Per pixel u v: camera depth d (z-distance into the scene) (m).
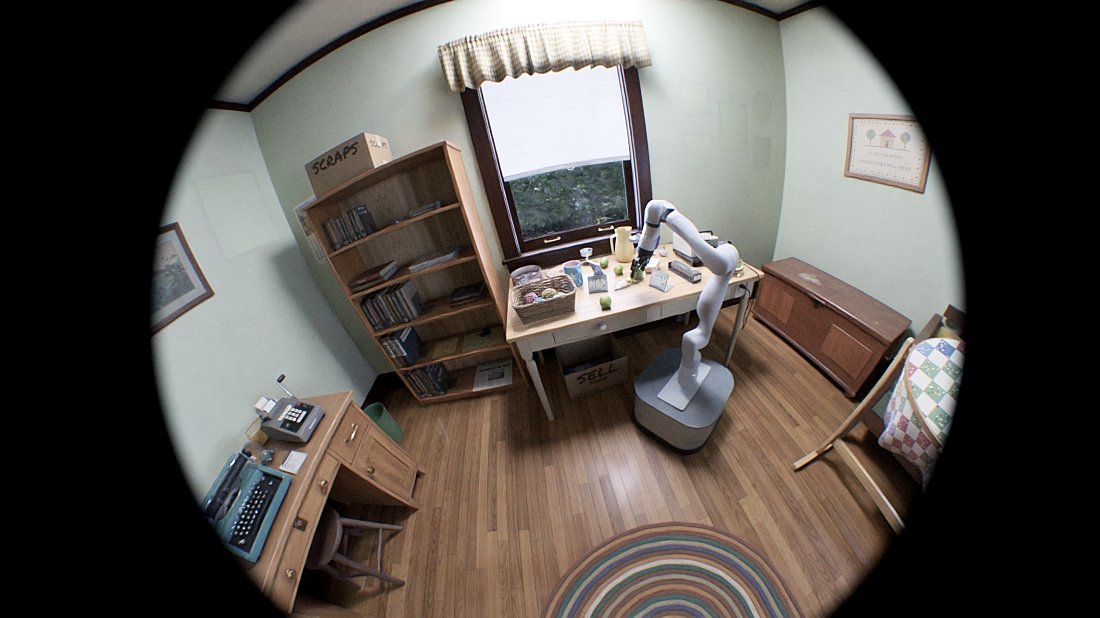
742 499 0.803
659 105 1.149
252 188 0.784
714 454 1.039
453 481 1.181
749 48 0.905
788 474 0.801
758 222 1.652
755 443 1.004
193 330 0.454
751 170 1.411
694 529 0.768
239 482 0.361
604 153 1.297
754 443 1.007
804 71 0.833
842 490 0.602
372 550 0.800
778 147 1.315
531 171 1.299
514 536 0.900
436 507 1.044
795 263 1.482
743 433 1.077
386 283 1.180
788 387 1.197
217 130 0.458
